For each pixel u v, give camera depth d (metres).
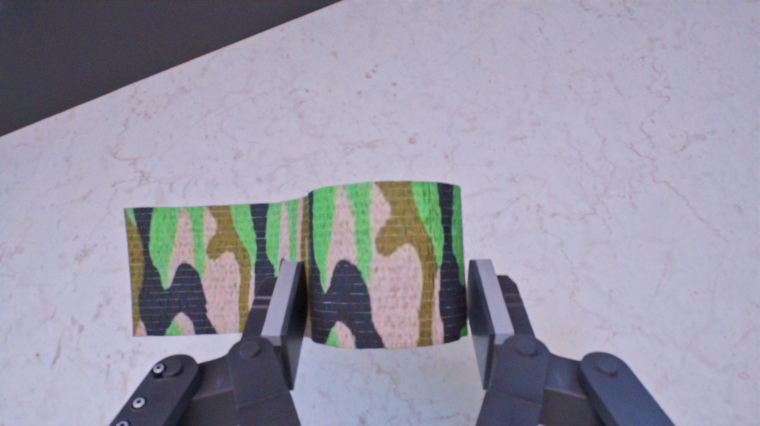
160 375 0.125
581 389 0.126
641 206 0.355
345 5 0.461
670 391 0.297
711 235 0.344
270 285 0.164
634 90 0.405
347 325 0.153
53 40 0.361
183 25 0.403
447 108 0.401
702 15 0.444
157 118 0.404
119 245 0.351
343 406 0.298
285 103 0.408
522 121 0.393
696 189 0.361
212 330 0.198
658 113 0.394
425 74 0.419
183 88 0.418
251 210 0.203
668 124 0.389
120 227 0.358
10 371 0.312
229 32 0.430
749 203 0.354
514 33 0.439
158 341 0.319
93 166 0.383
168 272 0.200
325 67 0.425
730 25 0.437
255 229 0.203
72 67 0.384
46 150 0.392
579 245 0.343
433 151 0.382
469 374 0.305
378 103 0.405
